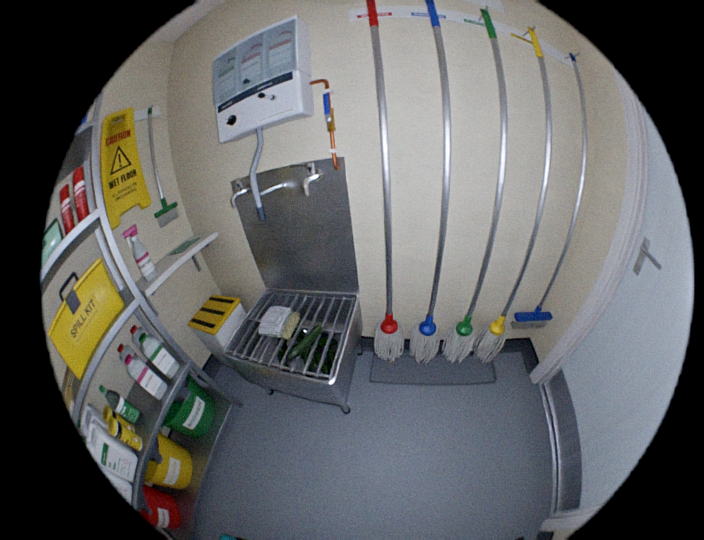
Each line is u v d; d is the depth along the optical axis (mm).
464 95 421
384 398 975
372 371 1116
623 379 231
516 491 380
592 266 505
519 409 761
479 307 936
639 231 209
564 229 596
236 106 426
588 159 369
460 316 992
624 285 327
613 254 356
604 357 394
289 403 957
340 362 690
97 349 169
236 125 473
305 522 401
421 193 671
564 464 332
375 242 821
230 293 1199
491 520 293
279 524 361
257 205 596
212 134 576
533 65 229
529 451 540
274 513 413
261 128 508
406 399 958
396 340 957
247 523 309
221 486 457
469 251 770
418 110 492
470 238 736
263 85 384
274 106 437
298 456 708
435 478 583
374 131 562
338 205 742
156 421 340
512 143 478
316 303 1069
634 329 239
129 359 333
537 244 677
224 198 778
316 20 262
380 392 1007
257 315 909
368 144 593
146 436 259
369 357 1202
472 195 635
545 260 708
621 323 326
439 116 491
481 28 197
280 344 770
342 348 737
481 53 286
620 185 246
